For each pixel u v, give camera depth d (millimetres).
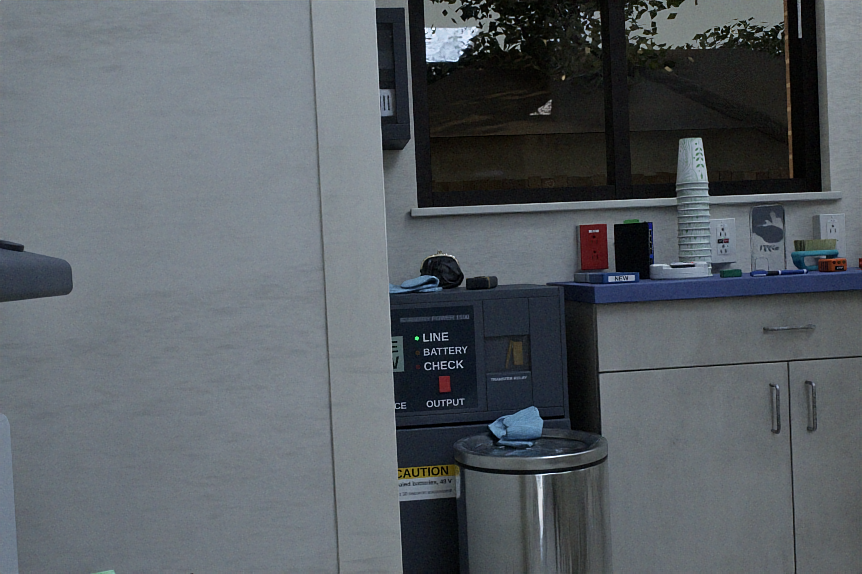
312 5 791
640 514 2084
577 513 1759
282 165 794
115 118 777
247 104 790
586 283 2225
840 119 2542
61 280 435
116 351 782
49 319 775
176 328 787
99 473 782
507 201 2486
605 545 1814
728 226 2473
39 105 770
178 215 785
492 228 2438
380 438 807
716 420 2099
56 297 775
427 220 2418
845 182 2548
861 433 2140
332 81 795
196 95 785
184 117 784
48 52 770
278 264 796
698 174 2302
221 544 795
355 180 799
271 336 796
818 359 2133
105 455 783
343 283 800
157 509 788
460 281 2323
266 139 792
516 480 1746
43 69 770
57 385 777
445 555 2047
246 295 793
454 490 2045
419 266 2418
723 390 2100
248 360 794
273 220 794
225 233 790
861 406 2139
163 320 786
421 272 2318
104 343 780
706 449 2098
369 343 804
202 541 793
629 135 2522
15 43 767
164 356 786
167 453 788
